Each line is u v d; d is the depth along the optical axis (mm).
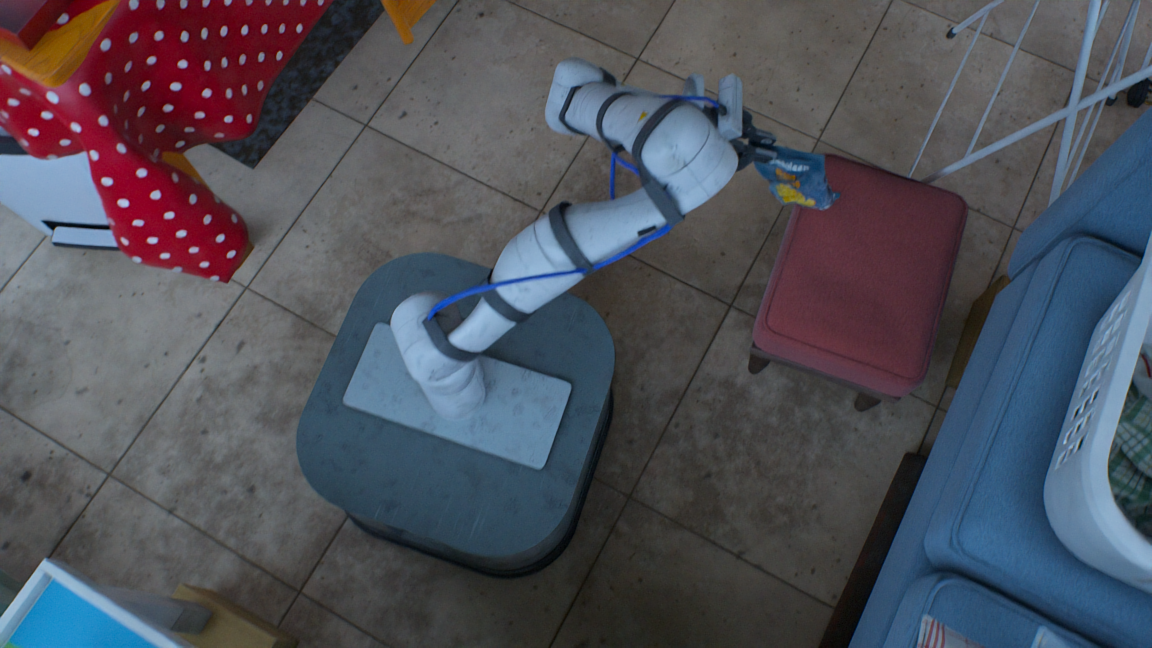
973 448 1225
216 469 1753
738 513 1716
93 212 1790
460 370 1213
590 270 1075
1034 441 1194
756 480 1738
